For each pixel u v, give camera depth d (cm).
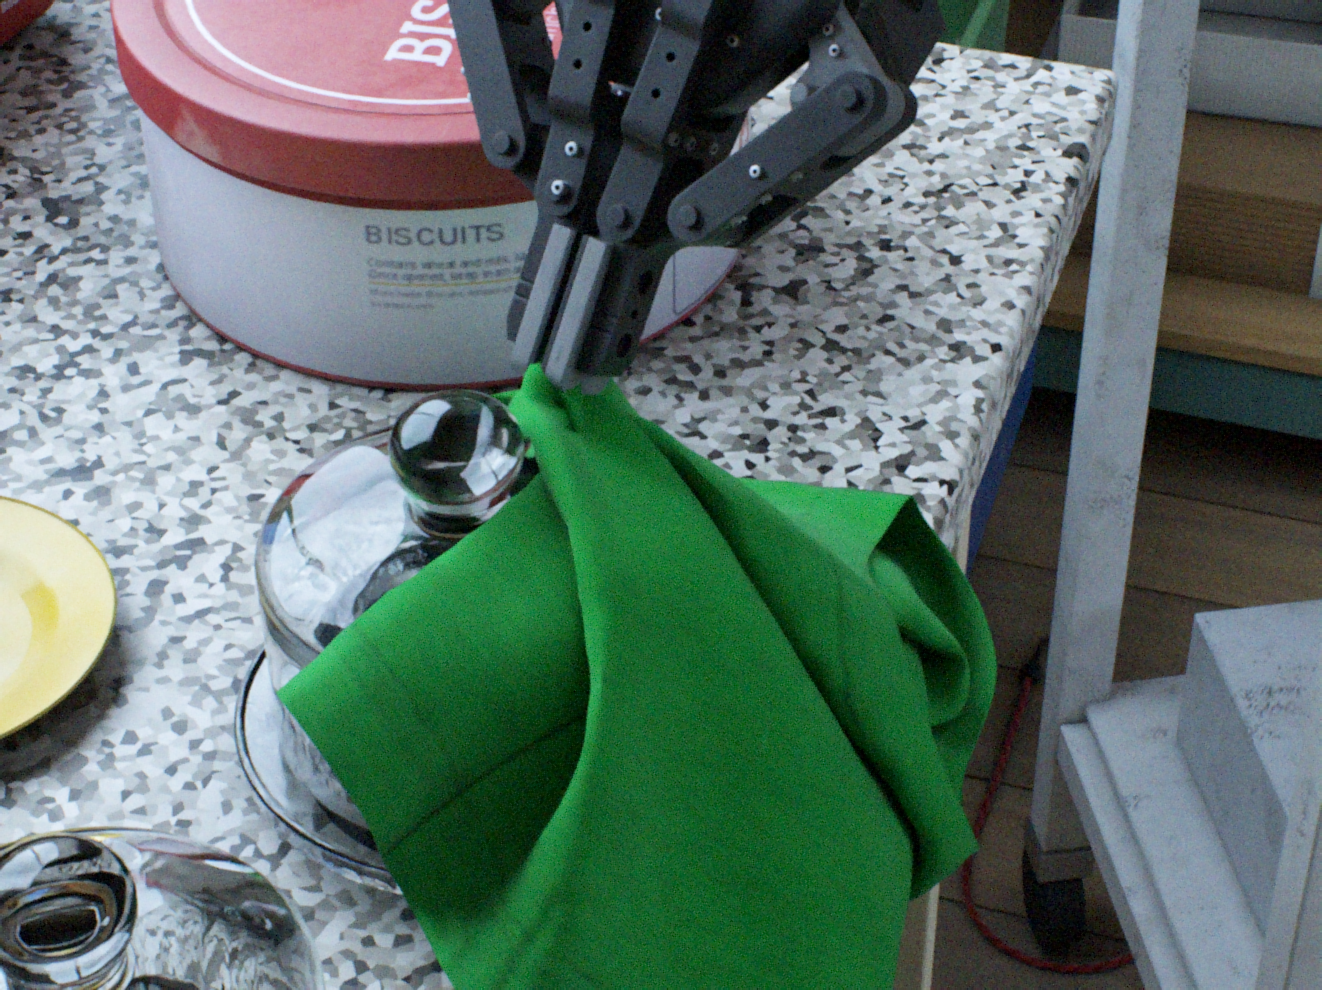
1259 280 216.7
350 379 83.8
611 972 63.5
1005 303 87.2
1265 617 163.1
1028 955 184.6
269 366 84.9
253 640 75.2
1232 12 232.5
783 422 82.6
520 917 62.9
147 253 89.6
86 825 69.9
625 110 65.0
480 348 82.8
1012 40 230.1
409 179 78.4
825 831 66.5
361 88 80.2
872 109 62.5
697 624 65.5
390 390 83.9
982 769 198.9
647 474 67.4
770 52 64.0
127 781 71.1
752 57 64.1
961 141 94.6
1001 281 88.1
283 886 68.3
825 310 87.0
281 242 81.5
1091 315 156.2
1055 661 171.9
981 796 196.8
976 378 84.2
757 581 68.8
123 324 86.6
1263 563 216.2
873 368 84.6
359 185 78.8
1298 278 215.4
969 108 96.2
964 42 177.0
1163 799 165.8
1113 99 97.8
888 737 69.5
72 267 89.0
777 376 84.3
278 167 79.2
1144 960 159.5
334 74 80.8
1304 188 212.6
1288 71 216.5
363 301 81.8
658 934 64.4
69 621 74.5
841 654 69.2
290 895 68.1
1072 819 178.6
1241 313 214.4
